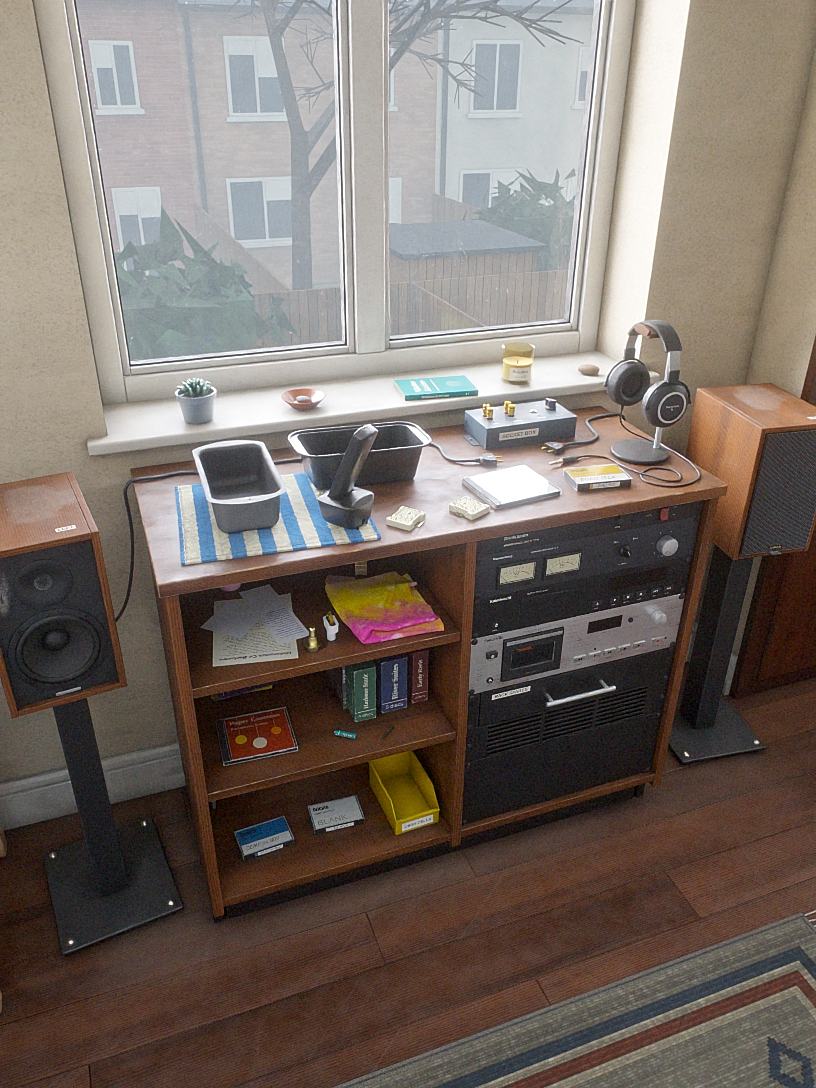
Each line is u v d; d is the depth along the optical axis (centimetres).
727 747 222.8
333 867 176.9
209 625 160.8
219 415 177.6
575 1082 151.2
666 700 191.1
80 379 161.0
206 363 187.7
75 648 146.8
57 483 151.4
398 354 200.8
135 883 184.9
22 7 132.6
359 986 167.1
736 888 187.5
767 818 204.9
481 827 187.4
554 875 190.1
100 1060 154.4
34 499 145.9
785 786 214.0
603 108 191.2
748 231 197.5
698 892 186.5
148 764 205.8
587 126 194.5
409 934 177.1
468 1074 152.3
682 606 179.0
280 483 145.5
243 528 144.3
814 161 187.1
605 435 185.5
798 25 178.6
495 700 172.3
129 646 190.9
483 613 160.6
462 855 194.8
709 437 195.0
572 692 179.2
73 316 155.6
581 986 167.4
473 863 192.8
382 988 166.8
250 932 177.3
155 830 197.6
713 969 170.2
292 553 140.4
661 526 166.3
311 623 161.7
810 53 182.4
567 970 170.3
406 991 166.3
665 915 181.5
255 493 158.4
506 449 178.5
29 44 135.1
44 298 152.5
